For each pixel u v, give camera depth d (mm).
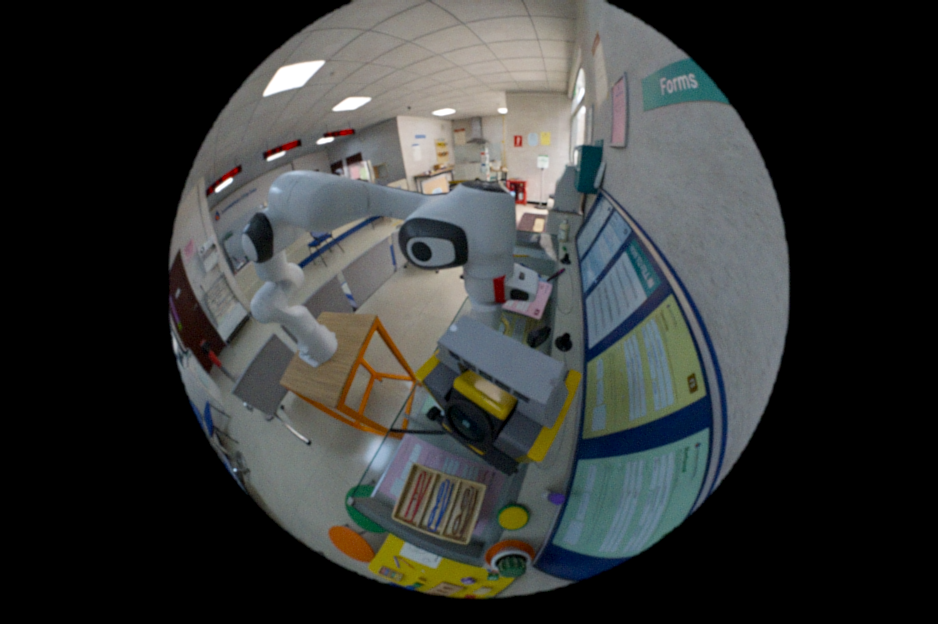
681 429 125
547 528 184
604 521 110
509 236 255
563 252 993
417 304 2008
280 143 2098
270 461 529
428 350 1557
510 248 269
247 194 2936
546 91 2735
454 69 1792
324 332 637
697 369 151
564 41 827
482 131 6468
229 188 1893
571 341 560
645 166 383
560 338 560
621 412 266
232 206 2483
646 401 223
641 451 169
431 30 722
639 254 414
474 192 217
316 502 451
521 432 161
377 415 1114
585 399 398
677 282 256
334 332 740
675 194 260
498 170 4994
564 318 644
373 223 4455
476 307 339
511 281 299
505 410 165
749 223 67
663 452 129
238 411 721
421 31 707
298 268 517
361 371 1394
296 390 500
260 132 1065
